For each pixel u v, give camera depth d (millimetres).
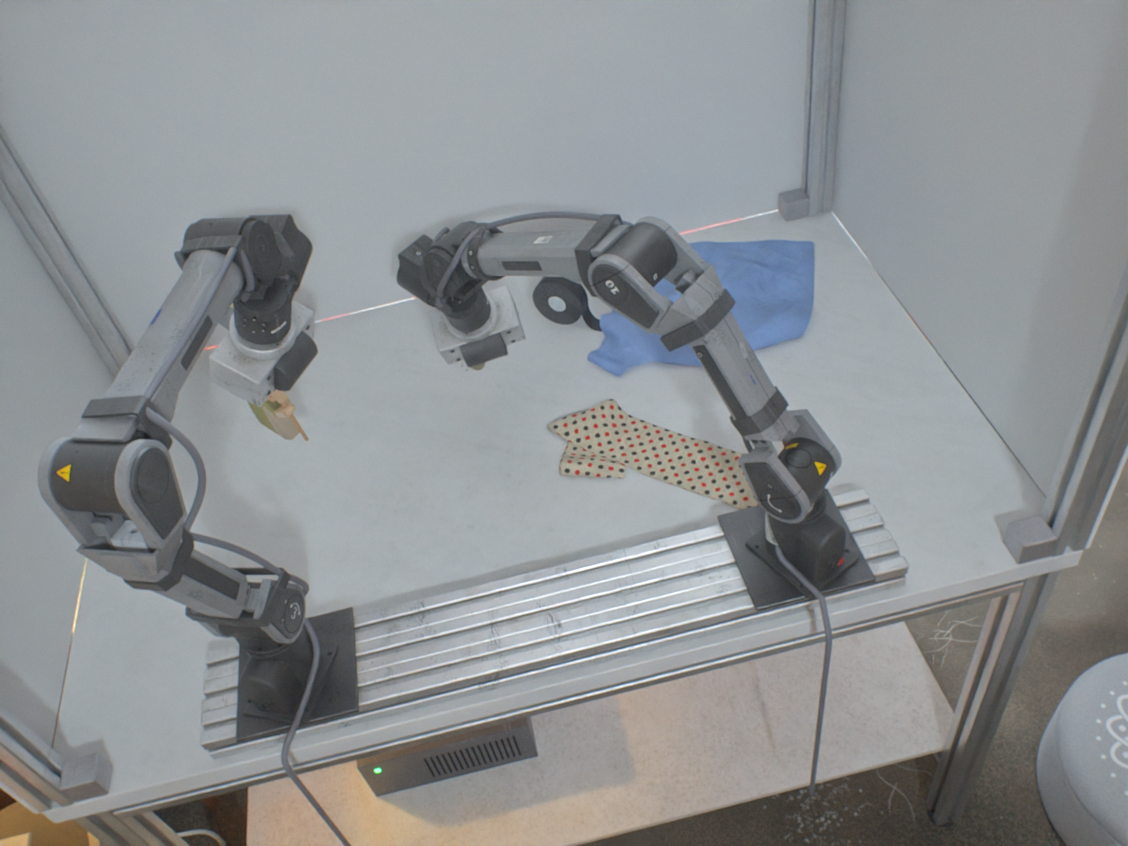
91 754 1073
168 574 820
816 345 1399
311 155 1417
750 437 991
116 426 767
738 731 1627
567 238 1010
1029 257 1068
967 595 1148
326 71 1336
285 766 1019
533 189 1526
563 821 1567
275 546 1292
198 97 1327
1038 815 1678
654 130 1494
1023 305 1104
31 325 1335
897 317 1414
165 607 1248
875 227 1457
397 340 1555
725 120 1505
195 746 1101
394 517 1295
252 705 1068
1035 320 1087
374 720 1089
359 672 1090
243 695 1084
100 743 1122
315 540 1288
